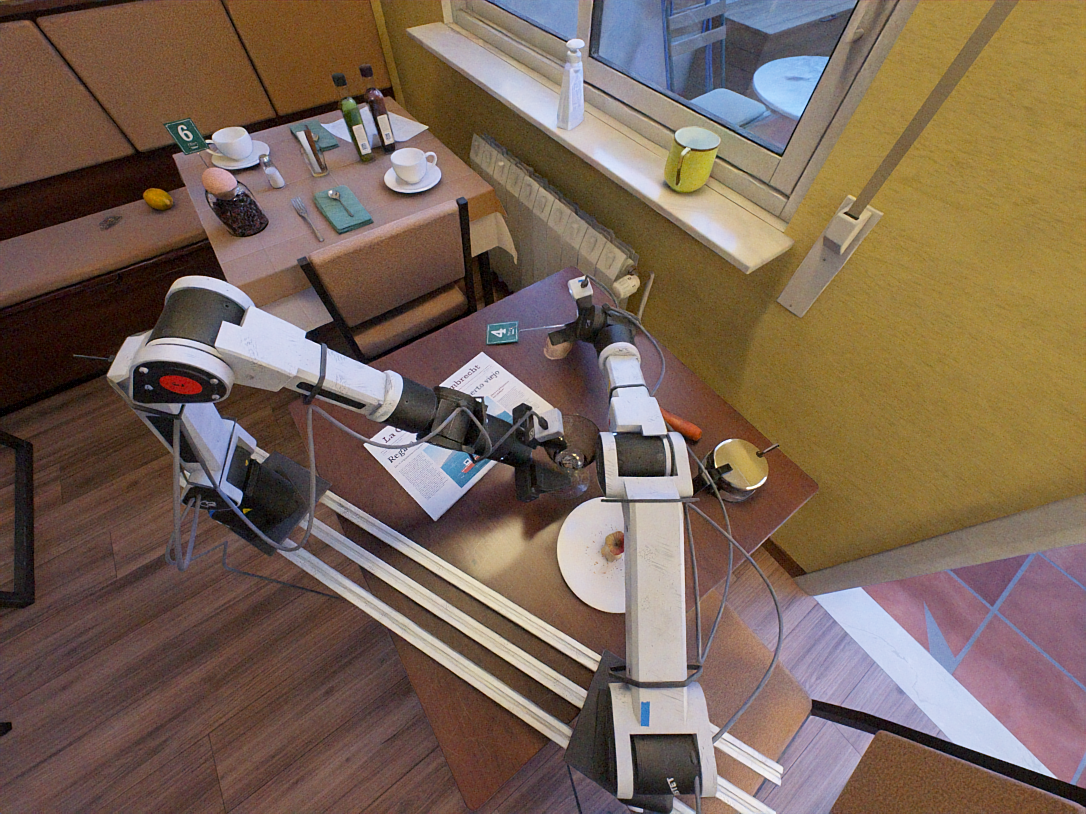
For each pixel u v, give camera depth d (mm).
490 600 579
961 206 572
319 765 1061
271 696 1137
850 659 1196
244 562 1324
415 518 660
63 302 1430
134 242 1464
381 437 731
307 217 1058
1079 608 1273
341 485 689
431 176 1166
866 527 981
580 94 971
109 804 1018
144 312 1596
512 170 1312
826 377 873
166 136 1558
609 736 396
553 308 913
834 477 986
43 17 1236
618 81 978
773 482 698
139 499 1432
